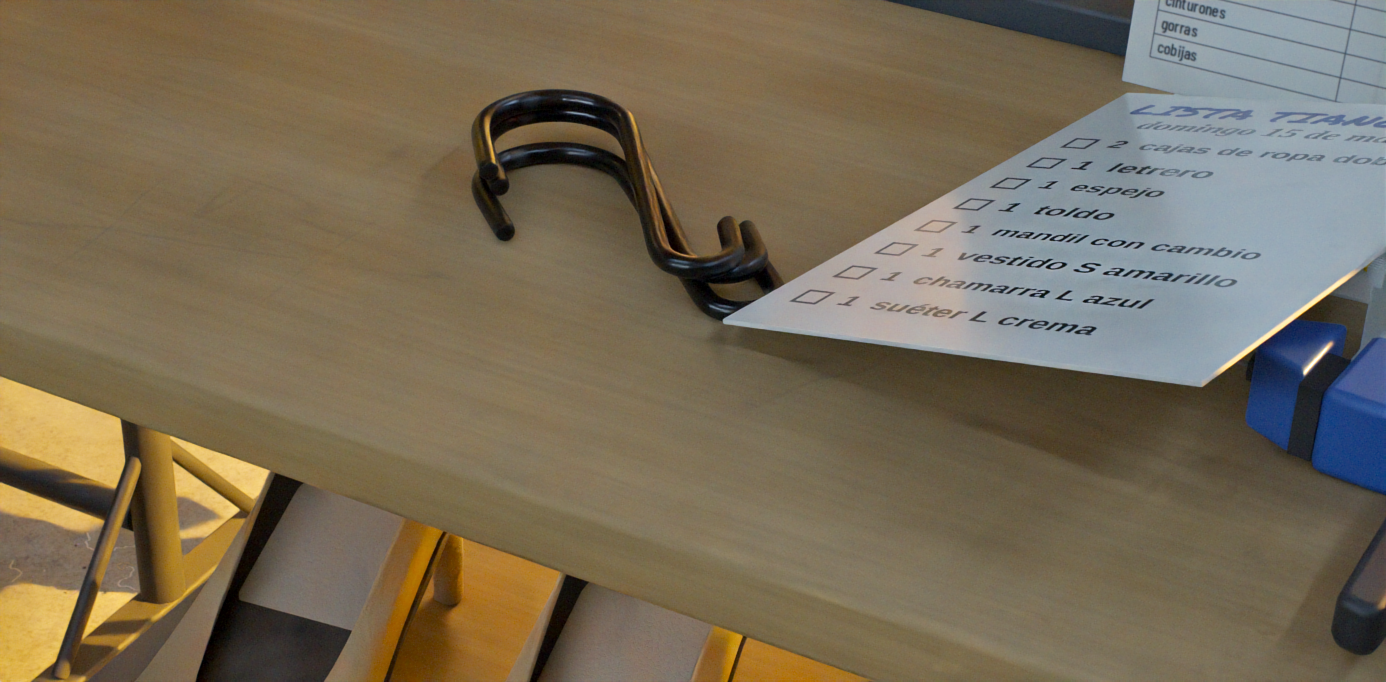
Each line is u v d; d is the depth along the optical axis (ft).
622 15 2.725
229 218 2.322
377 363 2.116
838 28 2.710
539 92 2.427
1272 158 2.302
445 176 2.402
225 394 2.080
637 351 2.142
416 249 2.281
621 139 2.365
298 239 2.292
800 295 2.163
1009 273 2.128
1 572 6.746
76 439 7.291
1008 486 1.983
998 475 1.996
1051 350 1.948
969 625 1.832
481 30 2.684
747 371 2.119
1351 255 2.034
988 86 2.597
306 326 2.164
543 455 2.005
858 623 1.861
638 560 1.939
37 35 2.648
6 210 2.325
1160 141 2.406
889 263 2.203
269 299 2.201
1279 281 2.006
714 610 1.925
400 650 3.258
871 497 1.966
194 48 2.630
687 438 2.031
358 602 3.043
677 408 2.068
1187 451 2.031
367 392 2.077
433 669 3.227
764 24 2.714
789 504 1.956
